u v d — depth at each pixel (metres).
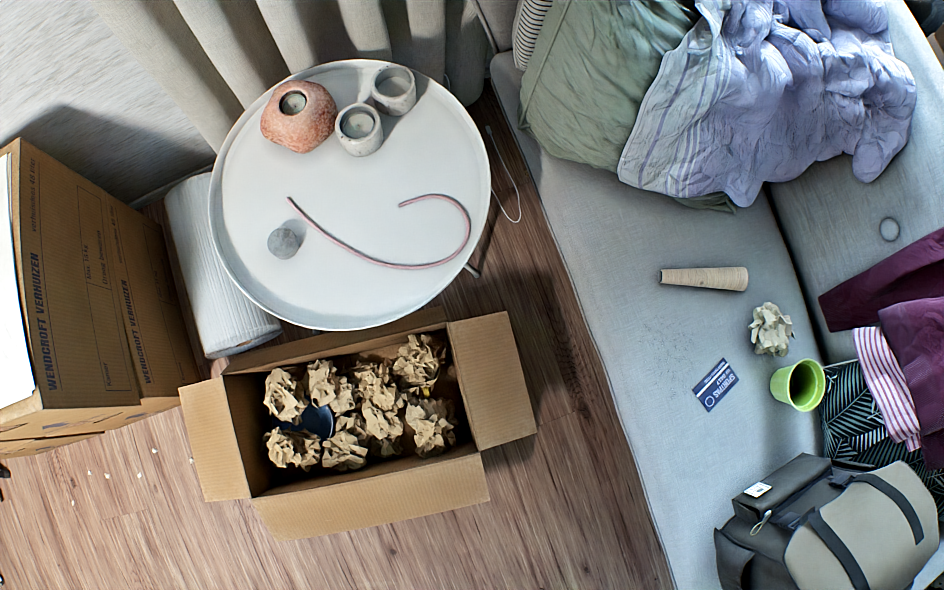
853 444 0.790
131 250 1.126
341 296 0.830
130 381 0.953
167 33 0.717
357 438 1.219
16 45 0.610
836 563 0.517
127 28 0.638
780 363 0.899
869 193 0.769
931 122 0.627
